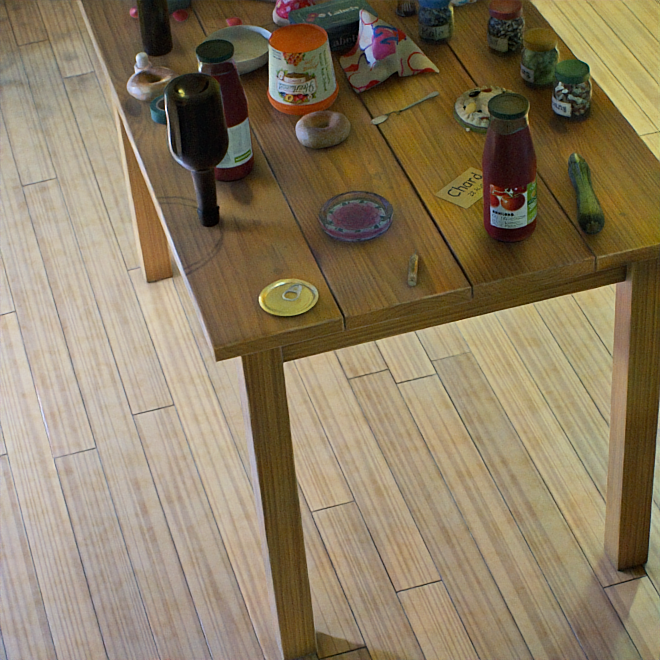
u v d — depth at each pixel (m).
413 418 3.413
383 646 3.004
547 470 3.289
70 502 3.295
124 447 3.396
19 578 3.161
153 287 3.752
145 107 2.900
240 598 3.100
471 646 2.995
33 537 3.234
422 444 3.359
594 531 3.171
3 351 3.626
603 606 3.041
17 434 3.440
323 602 3.083
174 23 3.098
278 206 2.674
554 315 3.614
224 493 3.291
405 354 3.548
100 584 3.141
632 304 2.695
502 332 3.583
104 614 3.089
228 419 3.437
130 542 3.212
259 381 2.573
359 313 2.481
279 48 2.801
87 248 3.865
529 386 3.461
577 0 4.542
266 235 2.623
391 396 3.461
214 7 3.131
